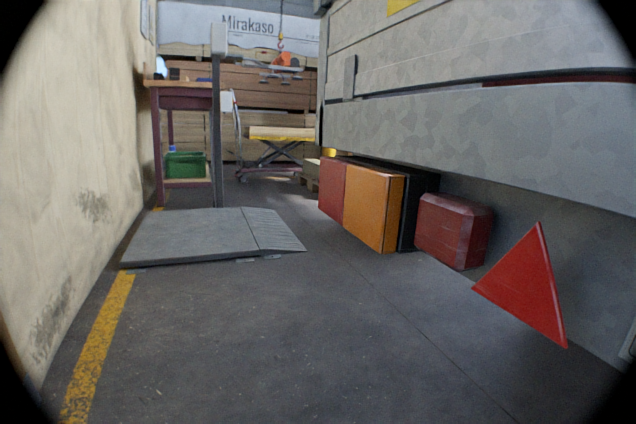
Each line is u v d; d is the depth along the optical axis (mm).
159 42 3750
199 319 948
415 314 1032
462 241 330
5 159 562
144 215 1961
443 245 354
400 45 390
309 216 2115
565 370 752
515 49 237
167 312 969
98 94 1221
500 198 341
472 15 278
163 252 1329
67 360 707
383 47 428
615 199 177
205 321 941
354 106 516
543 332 239
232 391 687
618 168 174
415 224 435
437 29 325
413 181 413
